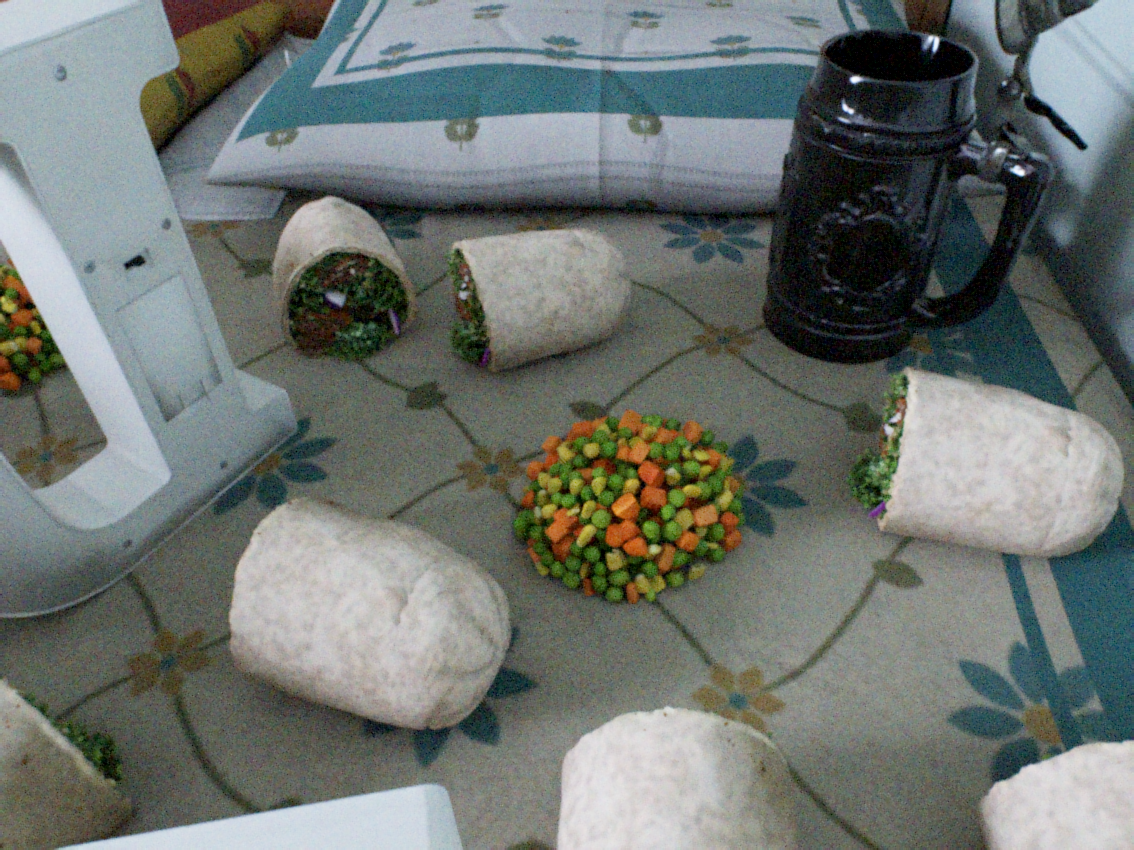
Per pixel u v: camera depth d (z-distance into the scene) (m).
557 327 0.482
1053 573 0.389
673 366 0.503
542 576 0.395
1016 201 0.417
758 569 0.395
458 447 0.458
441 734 0.340
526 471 0.444
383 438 0.464
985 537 0.379
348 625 0.313
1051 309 0.534
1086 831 0.253
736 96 0.564
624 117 0.565
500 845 0.309
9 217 0.329
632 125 0.565
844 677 0.354
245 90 0.788
